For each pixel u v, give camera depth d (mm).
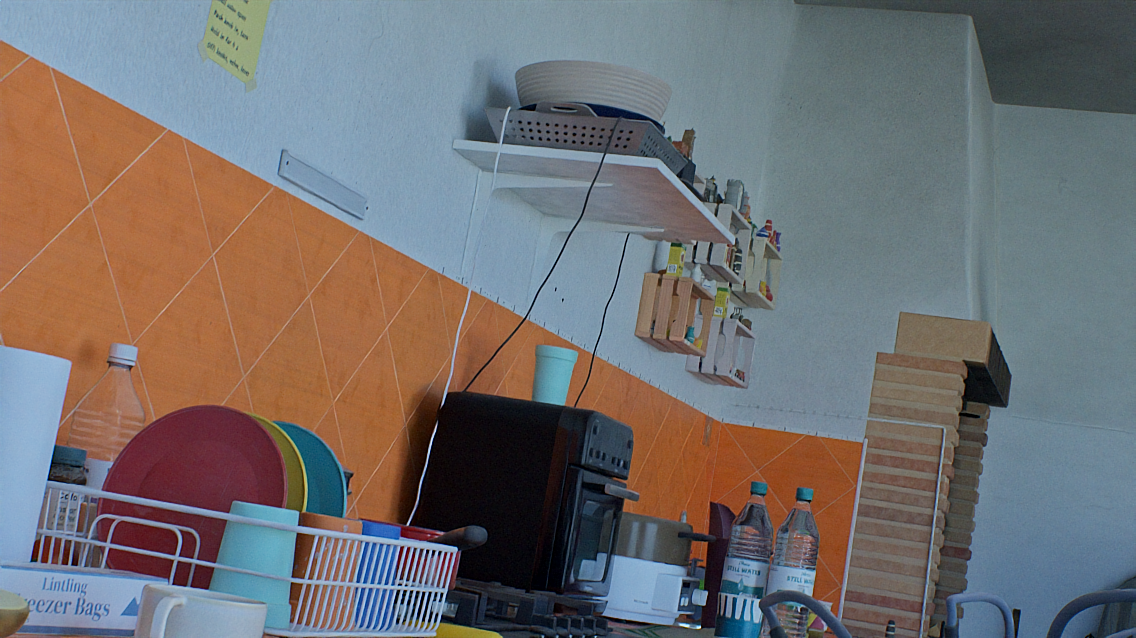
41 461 1541
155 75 2256
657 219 3539
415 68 3008
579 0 3760
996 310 6362
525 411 3052
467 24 3199
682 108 4630
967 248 5350
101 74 2144
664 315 4438
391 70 2919
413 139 3035
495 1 3313
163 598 1182
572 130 3132
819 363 5389
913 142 5502
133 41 2200
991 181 6325
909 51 5603
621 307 4323
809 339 5412
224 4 2392
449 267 3256
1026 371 6307
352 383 2899
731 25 5012
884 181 5489
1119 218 6303
